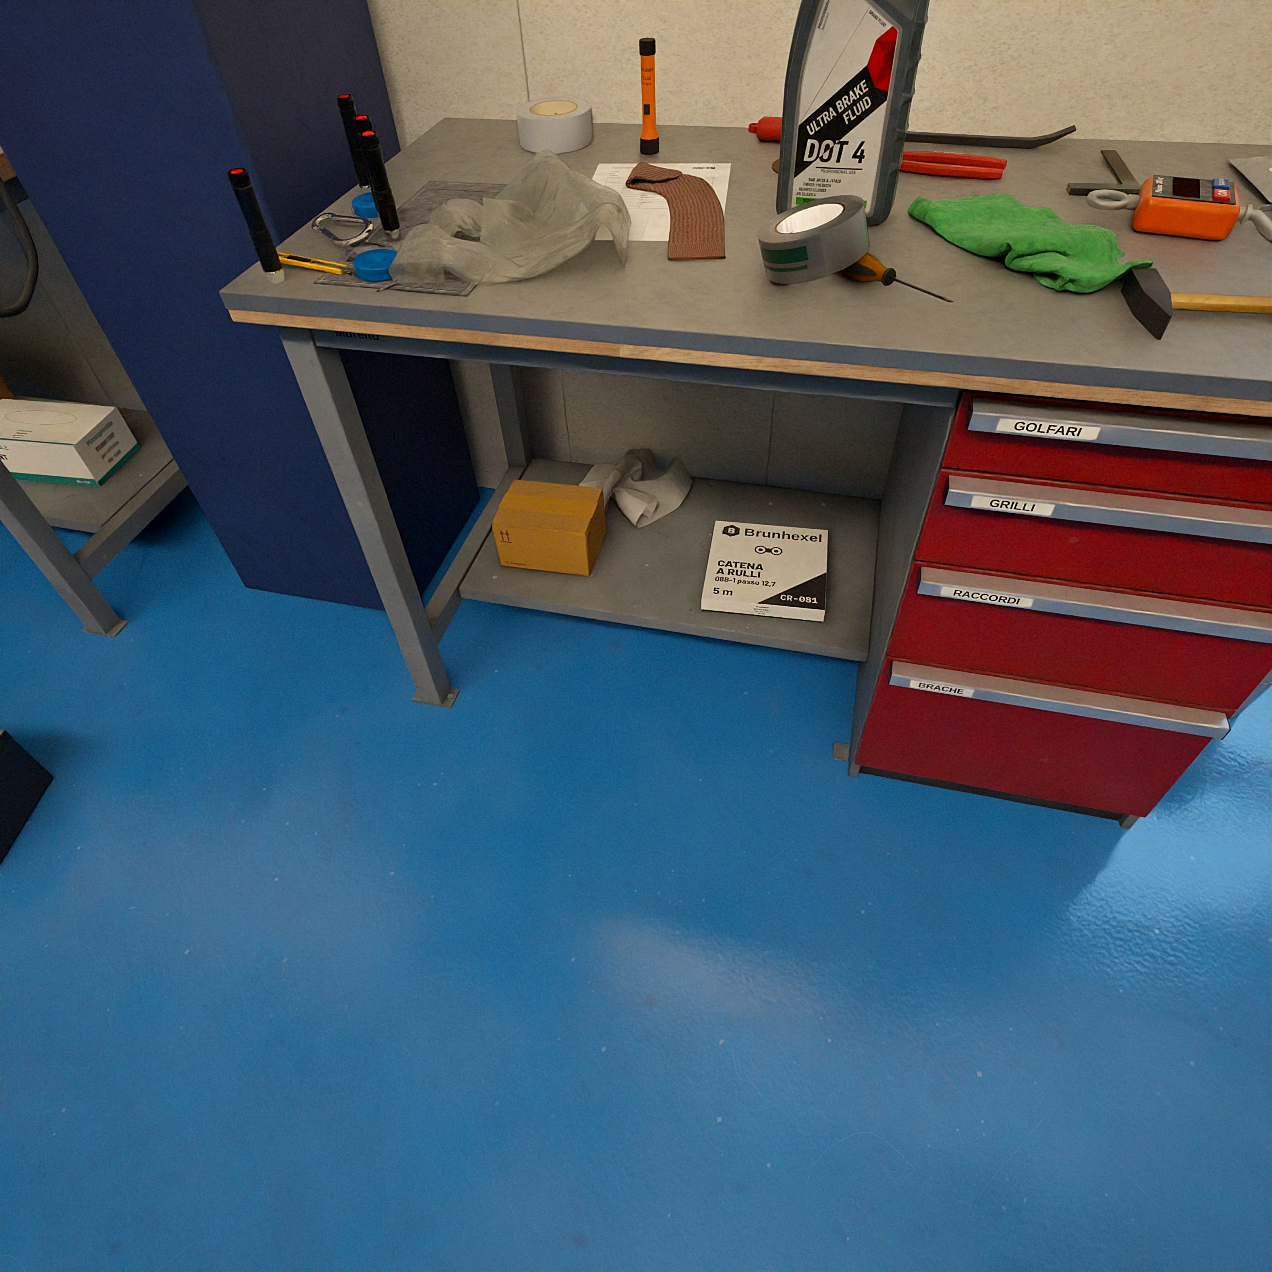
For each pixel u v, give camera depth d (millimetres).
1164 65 1224
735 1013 1269
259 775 1607
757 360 912
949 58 1282
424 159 1335
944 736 1367
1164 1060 1200
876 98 966
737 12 1307
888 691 1320
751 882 1414
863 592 1629
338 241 1092
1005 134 1337
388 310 984
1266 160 1122
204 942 1381
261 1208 1122
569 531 1610
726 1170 1130
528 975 1322
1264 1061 1193
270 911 1414
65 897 1448
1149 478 940
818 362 896
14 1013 1314
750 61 1351
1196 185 1011
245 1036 1276
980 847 1440
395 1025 1278
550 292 985
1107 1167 1114
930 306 922
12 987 1343
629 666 1759
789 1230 1081
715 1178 1124
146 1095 1224
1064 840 1443
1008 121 1323
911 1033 1239
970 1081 1192
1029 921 1348
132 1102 1219
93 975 1351
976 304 920
